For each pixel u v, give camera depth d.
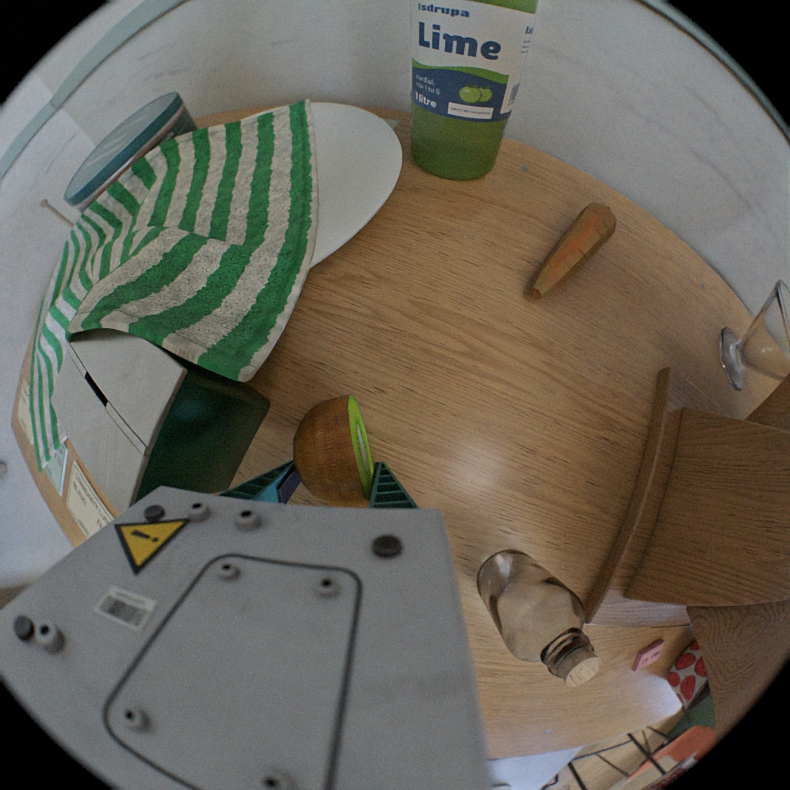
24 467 0.423
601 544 0.152
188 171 0.200
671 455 0.144
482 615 0.150
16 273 0.276
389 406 0.175
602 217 0.160
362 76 0.208
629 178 0.194
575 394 0.170
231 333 0.128
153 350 0.091
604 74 0.098
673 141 0.112
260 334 0.135
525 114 0.195
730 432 0.094
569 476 0.162
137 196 0.201
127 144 0.142
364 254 0.192
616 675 0.124
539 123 0.197
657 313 0.177
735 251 0.149
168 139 0.182
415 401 0.174
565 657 0.063
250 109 0.248
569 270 0.164
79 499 0.170
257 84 0.228
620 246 0.188
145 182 0.195
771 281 0.119
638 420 0.165
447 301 0.184
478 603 0.152
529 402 0.171
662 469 0.143
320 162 0.202
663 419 0.150
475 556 0.158
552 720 0.120
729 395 0.160
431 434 0.171
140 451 0.086
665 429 0.147
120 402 0.089
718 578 0.062
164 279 0.130
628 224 0.193
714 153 0.081
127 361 0.092
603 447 0.164
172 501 0.065
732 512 0.073
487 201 0.197
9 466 0.353
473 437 0.170
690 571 0.085
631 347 0.174
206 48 0.143
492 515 0.161
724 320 0.173
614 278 0.183
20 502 0.389
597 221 0.160
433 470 0.168
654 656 0.116
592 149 0.192
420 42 0.088
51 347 0.189
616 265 0.185
